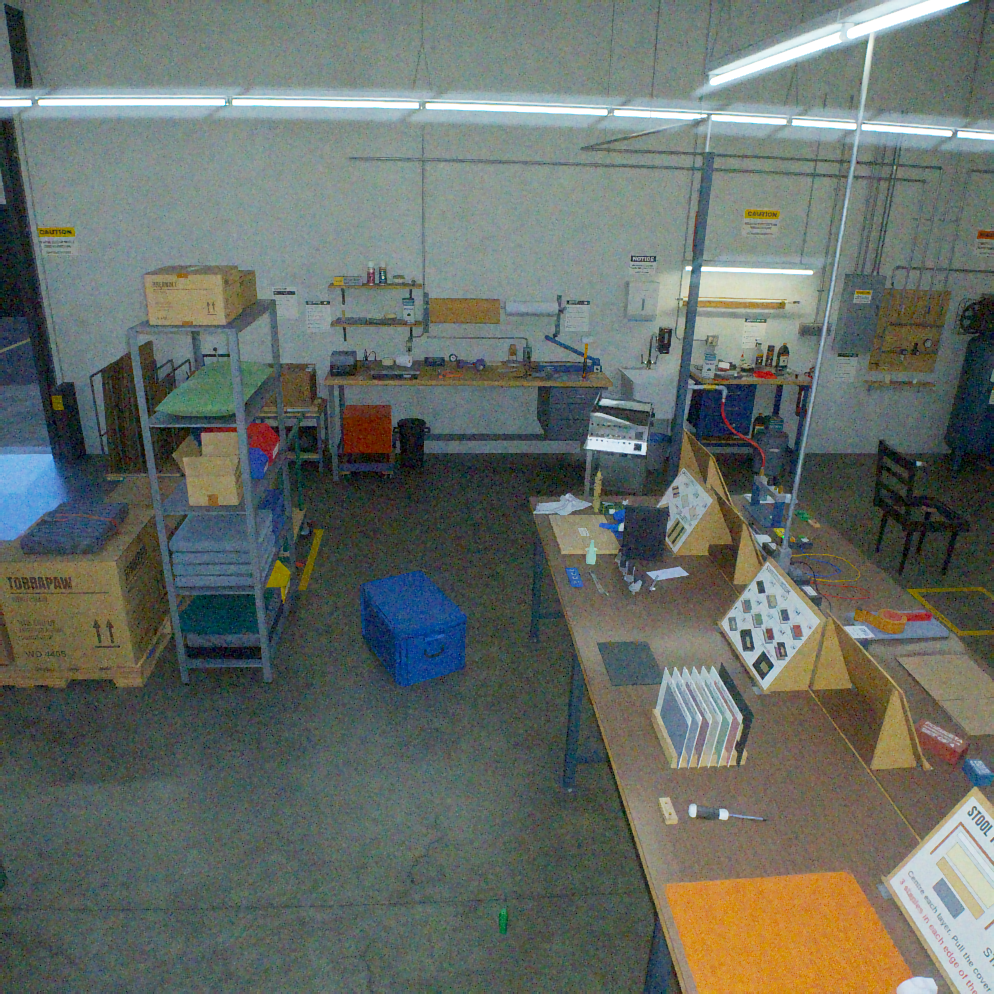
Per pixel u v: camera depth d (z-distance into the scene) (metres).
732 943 1.648
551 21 5.977
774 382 6.632
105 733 3.487
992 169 6.652
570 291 6.823
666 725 2.276
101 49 5.807
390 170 6.326
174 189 6.251
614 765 2.195
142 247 6.408
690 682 2.265
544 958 2.509
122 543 3.718
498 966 2.479
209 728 3.551
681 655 2.712
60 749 3.373
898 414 7.516
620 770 2.163
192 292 3.190
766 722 2.371
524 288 6.784
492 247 6.628
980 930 1.542
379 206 6.430
